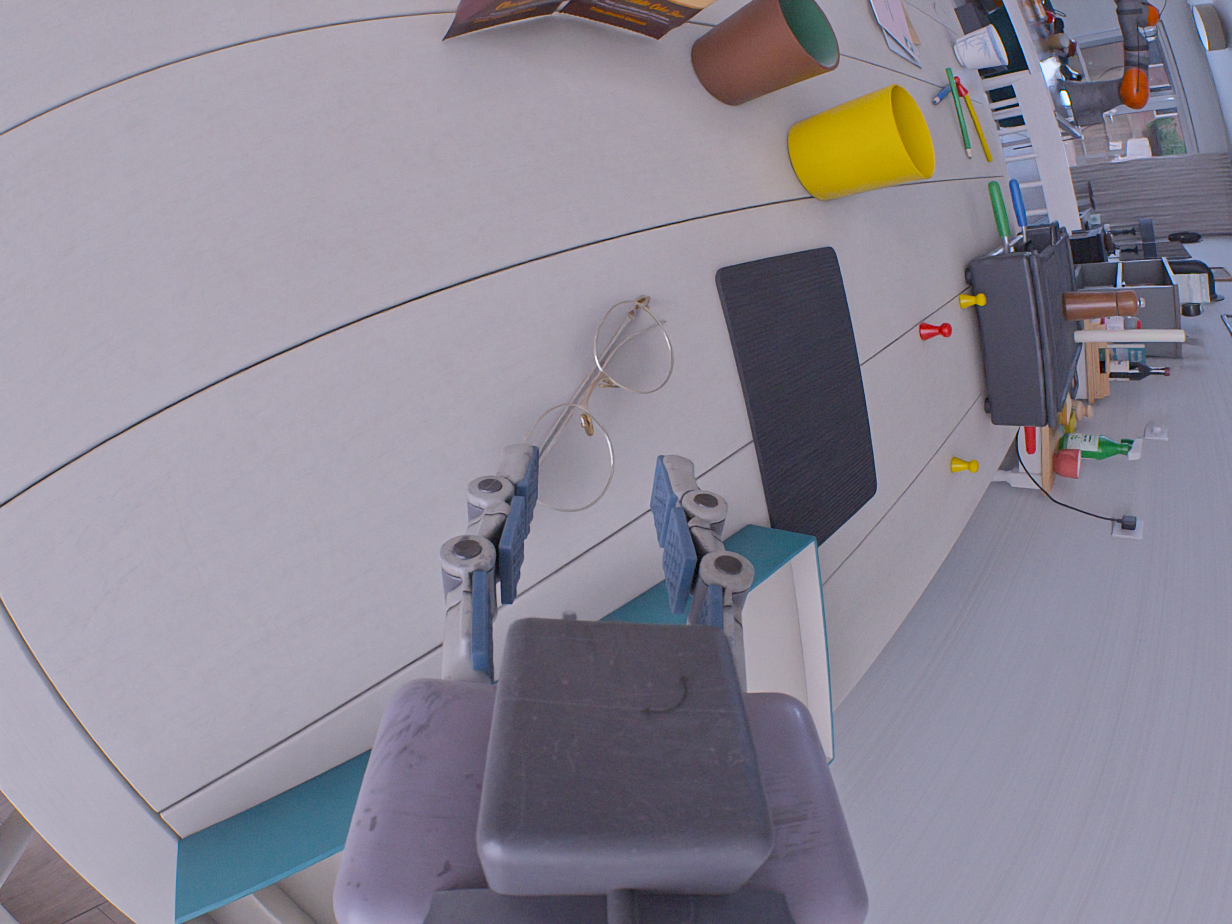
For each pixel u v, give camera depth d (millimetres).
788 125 369
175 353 164
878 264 455
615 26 268
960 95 642
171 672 165
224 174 164
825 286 394
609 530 293
